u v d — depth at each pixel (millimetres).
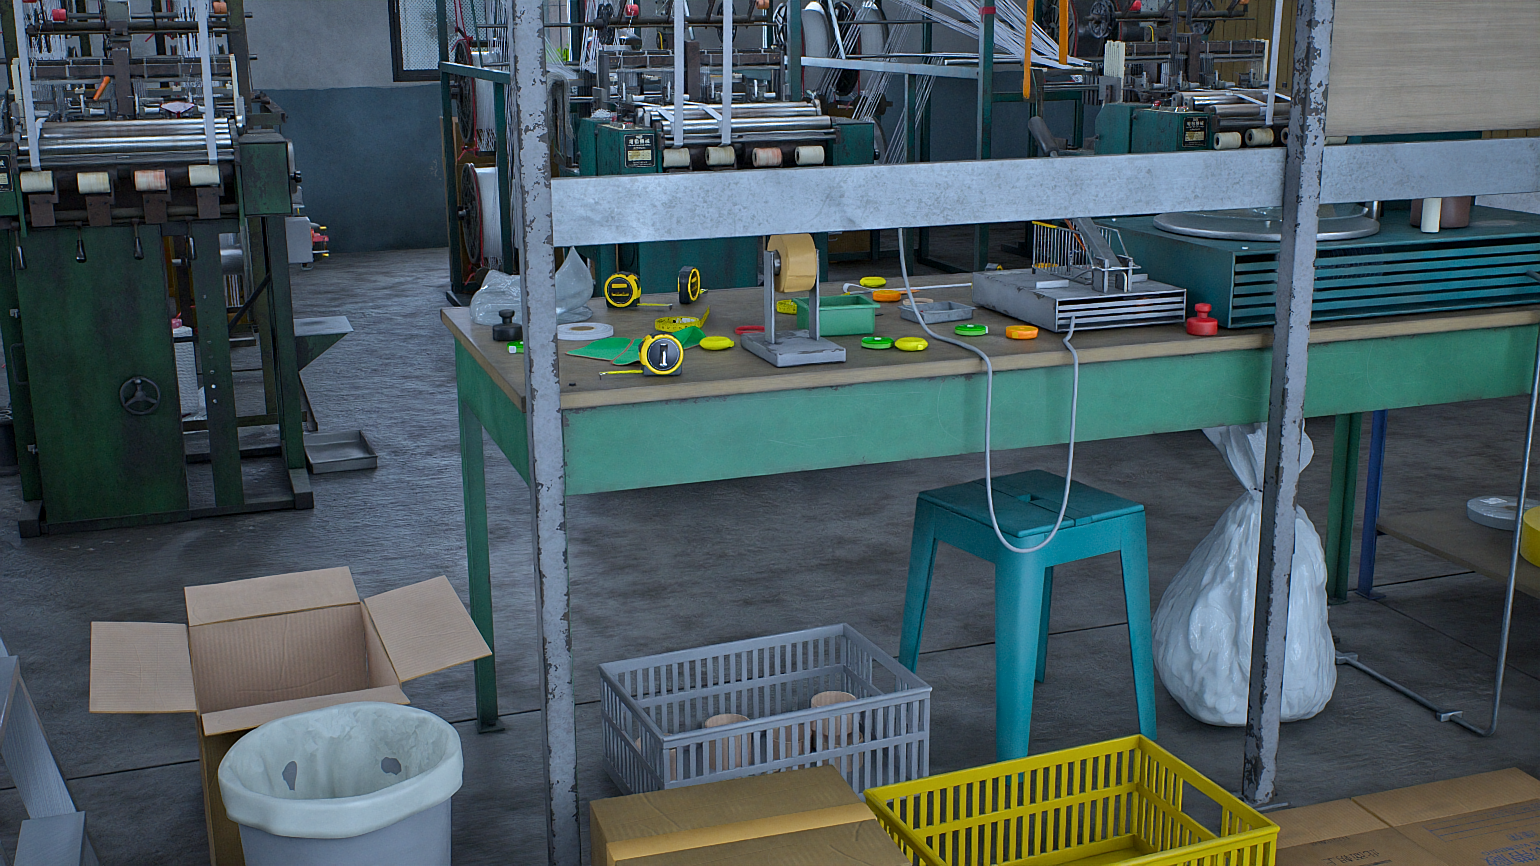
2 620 3667
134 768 2939
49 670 3383
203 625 2808
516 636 3544
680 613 3671
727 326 2714
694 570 3952
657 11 5101
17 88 4346
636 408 2312
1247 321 2650
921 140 8511
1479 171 2645
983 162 2346
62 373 4174
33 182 3941
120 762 2963
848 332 2623
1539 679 3272
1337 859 2555
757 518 4353
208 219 4222
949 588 3813
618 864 2075
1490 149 2642
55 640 3546
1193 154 2459
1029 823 2710
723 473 2381
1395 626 3554
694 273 2930
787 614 3659
